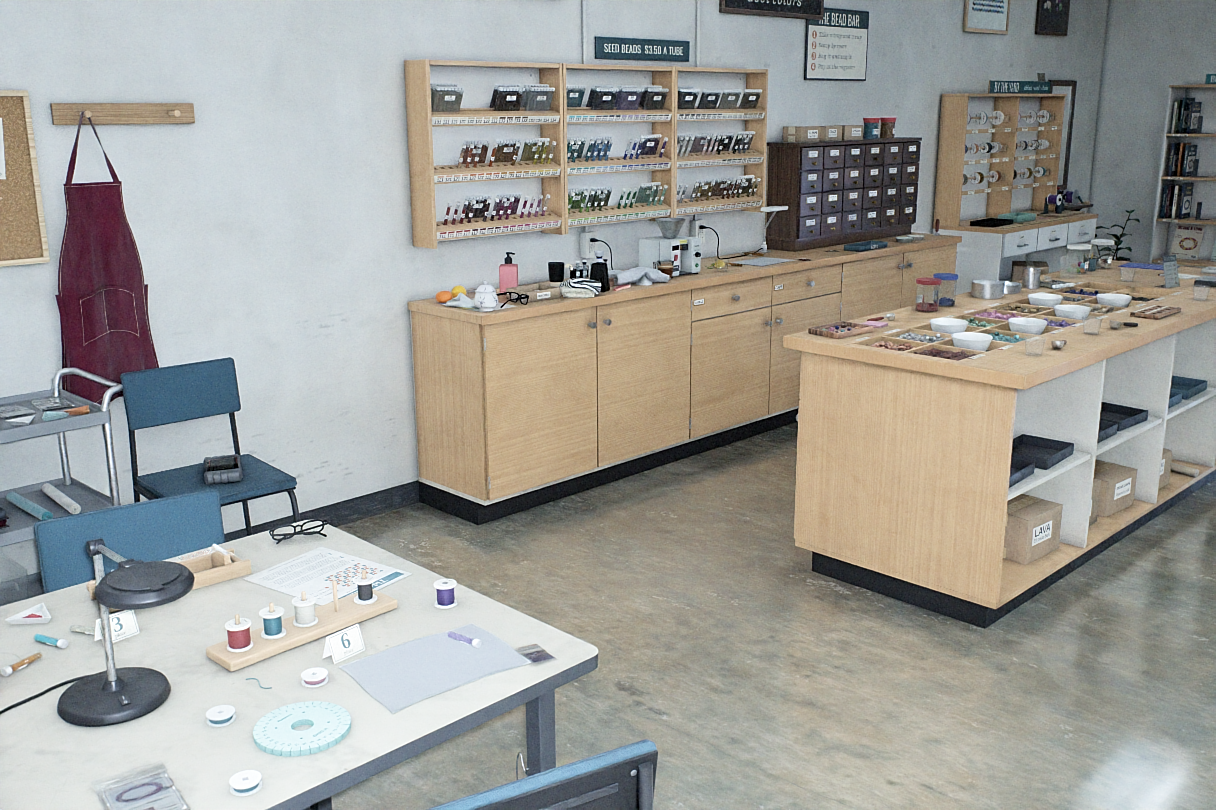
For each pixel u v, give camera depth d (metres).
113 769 1.730
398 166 4.717
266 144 4.291
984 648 3.704
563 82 5.073
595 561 4.421
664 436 5.455
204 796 1.661
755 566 4.366
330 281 4.584
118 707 1.865
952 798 2.909
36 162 3.721
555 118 5.083
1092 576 4.262
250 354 4.392
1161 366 4.559
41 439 3.899
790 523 4.811
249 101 4.215
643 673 3.551
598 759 1.602
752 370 5.858
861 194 6.740
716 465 5.586
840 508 4.122
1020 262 8.447
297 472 4.628
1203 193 8.920
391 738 1.810
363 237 4.657
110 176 3.910
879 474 3.978
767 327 5.885
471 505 4.814
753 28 6.151
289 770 1.725
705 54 5.918
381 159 4.654
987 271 7.601
